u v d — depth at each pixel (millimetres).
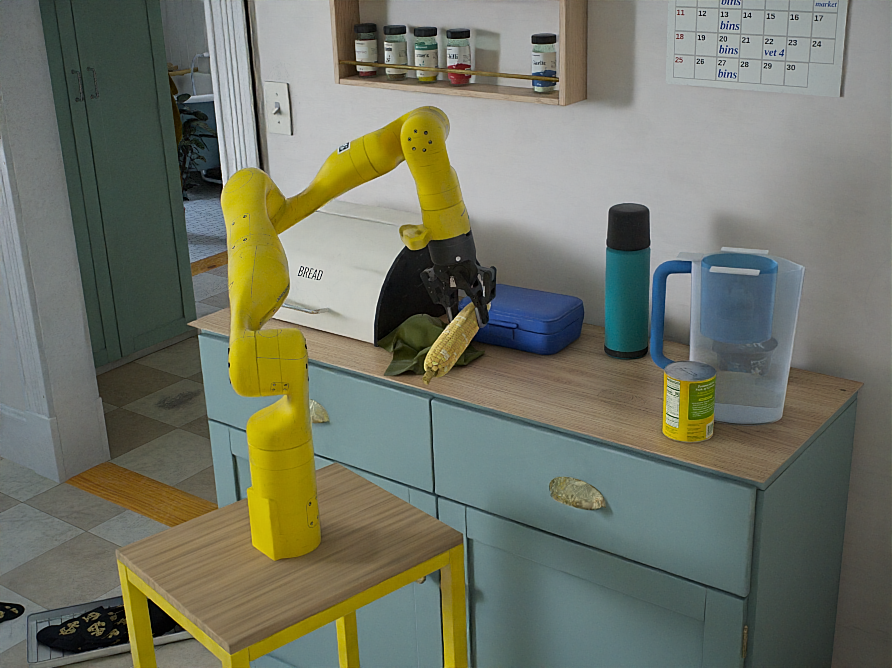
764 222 2019
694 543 1785
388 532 1780
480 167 2341
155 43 4323
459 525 2074
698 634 1842
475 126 2318
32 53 3279
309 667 2482
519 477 1955
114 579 3130
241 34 2589
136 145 4352
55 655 2825
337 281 2243
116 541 3310
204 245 5945
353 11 2385
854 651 2173
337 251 2275
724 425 1841
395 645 2291
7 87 3239
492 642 2126
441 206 1907
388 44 2311
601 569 1910
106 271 4345
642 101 2085
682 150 2068
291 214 1972
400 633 2271
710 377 1761
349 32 2387
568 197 2240
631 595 1890
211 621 1583
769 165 1982
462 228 1929
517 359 2117
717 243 2084
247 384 1621
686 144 2060
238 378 1615
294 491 1689
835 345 2011
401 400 2064
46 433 3592
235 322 1671
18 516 3460
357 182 1922
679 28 1997
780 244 2014
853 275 1954
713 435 1811
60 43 4014
